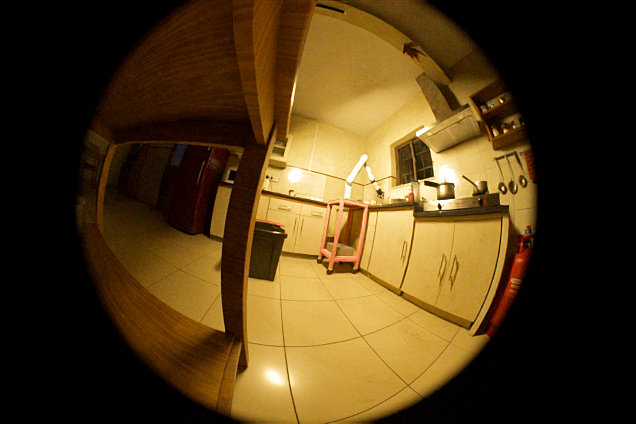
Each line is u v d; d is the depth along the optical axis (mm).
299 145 2449
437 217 618
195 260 813
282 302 680
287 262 1496
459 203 481
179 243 943
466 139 541
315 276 1208
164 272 431
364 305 698
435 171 1035
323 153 2532
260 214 1671
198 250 1020
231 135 272
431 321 313
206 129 258
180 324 116
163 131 219
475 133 393
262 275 937
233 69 124
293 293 822
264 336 356
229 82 151
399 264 867
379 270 1077
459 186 699
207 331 150
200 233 1573
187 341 83
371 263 1229
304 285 981
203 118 250
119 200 685
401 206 1015
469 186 574
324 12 339
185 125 242
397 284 799
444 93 654
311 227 1789
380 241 1199
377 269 1110
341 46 877
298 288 912
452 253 430
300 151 2439
